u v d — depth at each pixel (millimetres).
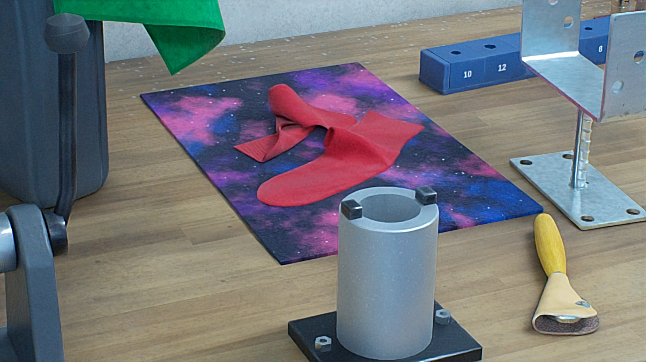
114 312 1099
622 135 1424
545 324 1086
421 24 1719
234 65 1584
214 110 1457
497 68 1533
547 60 1313
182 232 1221
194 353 1048
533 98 1510
